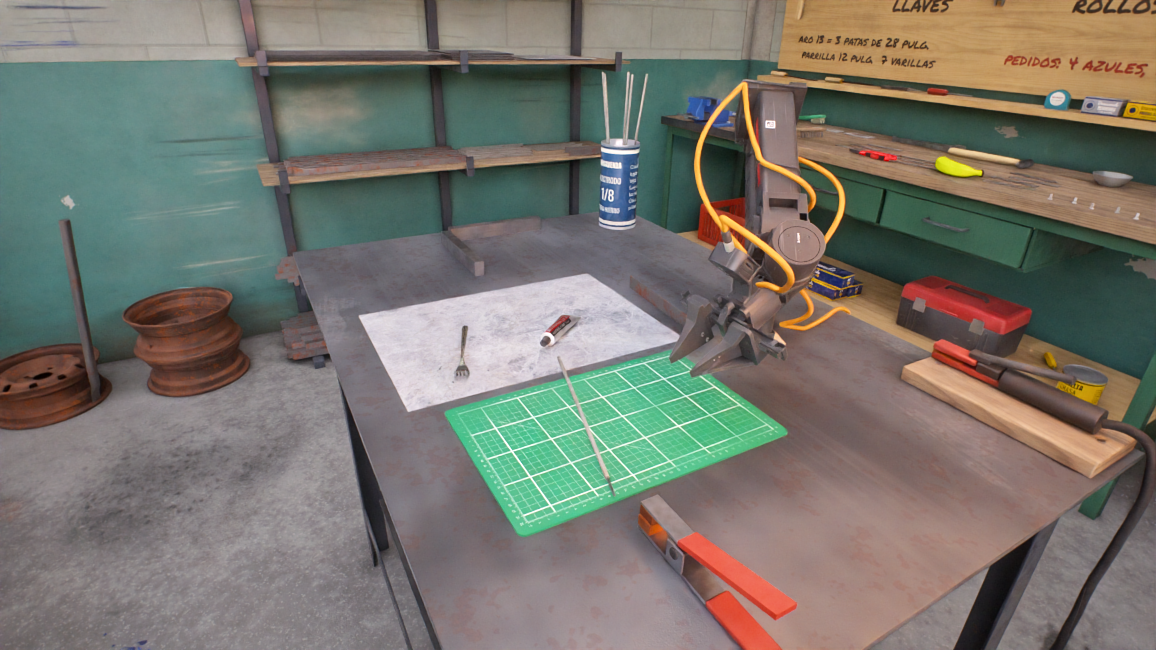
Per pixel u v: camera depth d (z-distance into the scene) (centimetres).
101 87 214.2
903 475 68.3
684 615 51.2
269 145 244.2
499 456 69.0
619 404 79.2
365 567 159.5
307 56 210.1
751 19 341.9
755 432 74.5
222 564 158.7
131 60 215.5
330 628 143.0
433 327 98.1
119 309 243.4
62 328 236.0
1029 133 234.7
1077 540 174.5
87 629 140.1
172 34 218.4
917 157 233.8
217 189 244.6
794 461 70.1
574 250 133.7
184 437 206.2
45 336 234.2
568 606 51.7
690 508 62.7
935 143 254.2
